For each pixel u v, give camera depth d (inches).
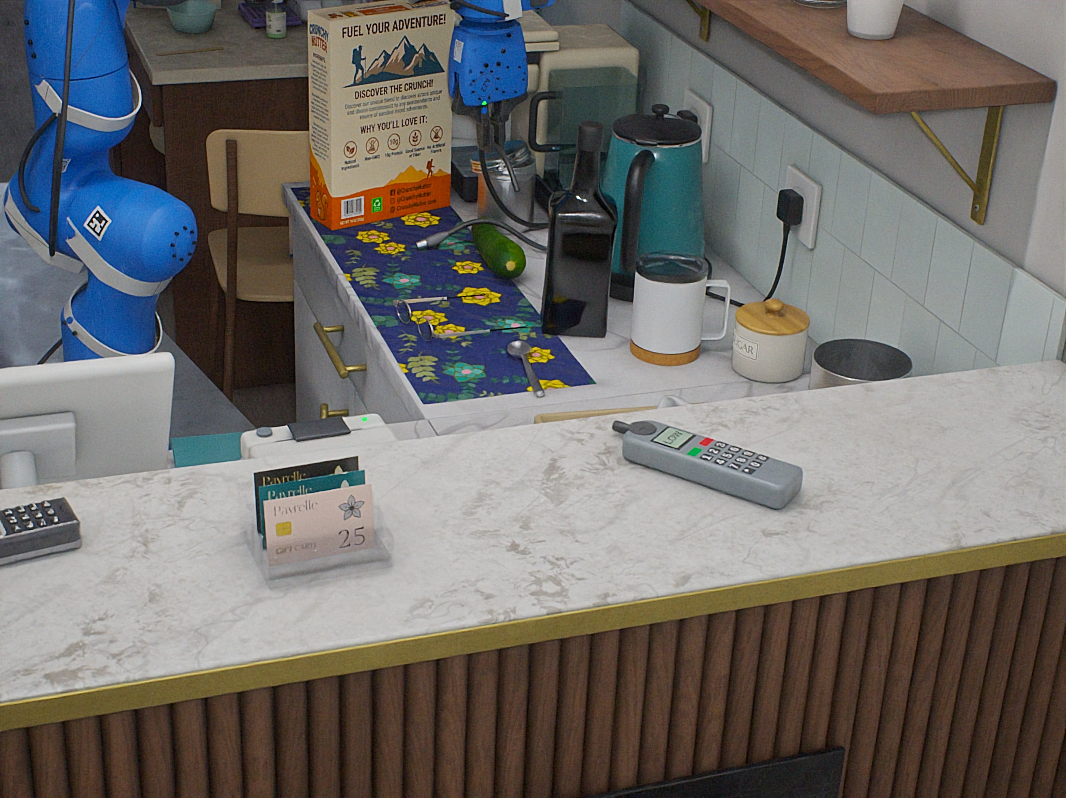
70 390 58.18
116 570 53.01
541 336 87.80
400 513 56.74
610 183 91.39
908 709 61.83
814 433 63.02
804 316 84.69
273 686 52.54
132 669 48.63
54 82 76.16
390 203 100.64
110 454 62.43
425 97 99.15
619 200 91.05
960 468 61.19
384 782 55.07
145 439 62.17
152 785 52.14
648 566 54.58
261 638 50.22
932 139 71.57
